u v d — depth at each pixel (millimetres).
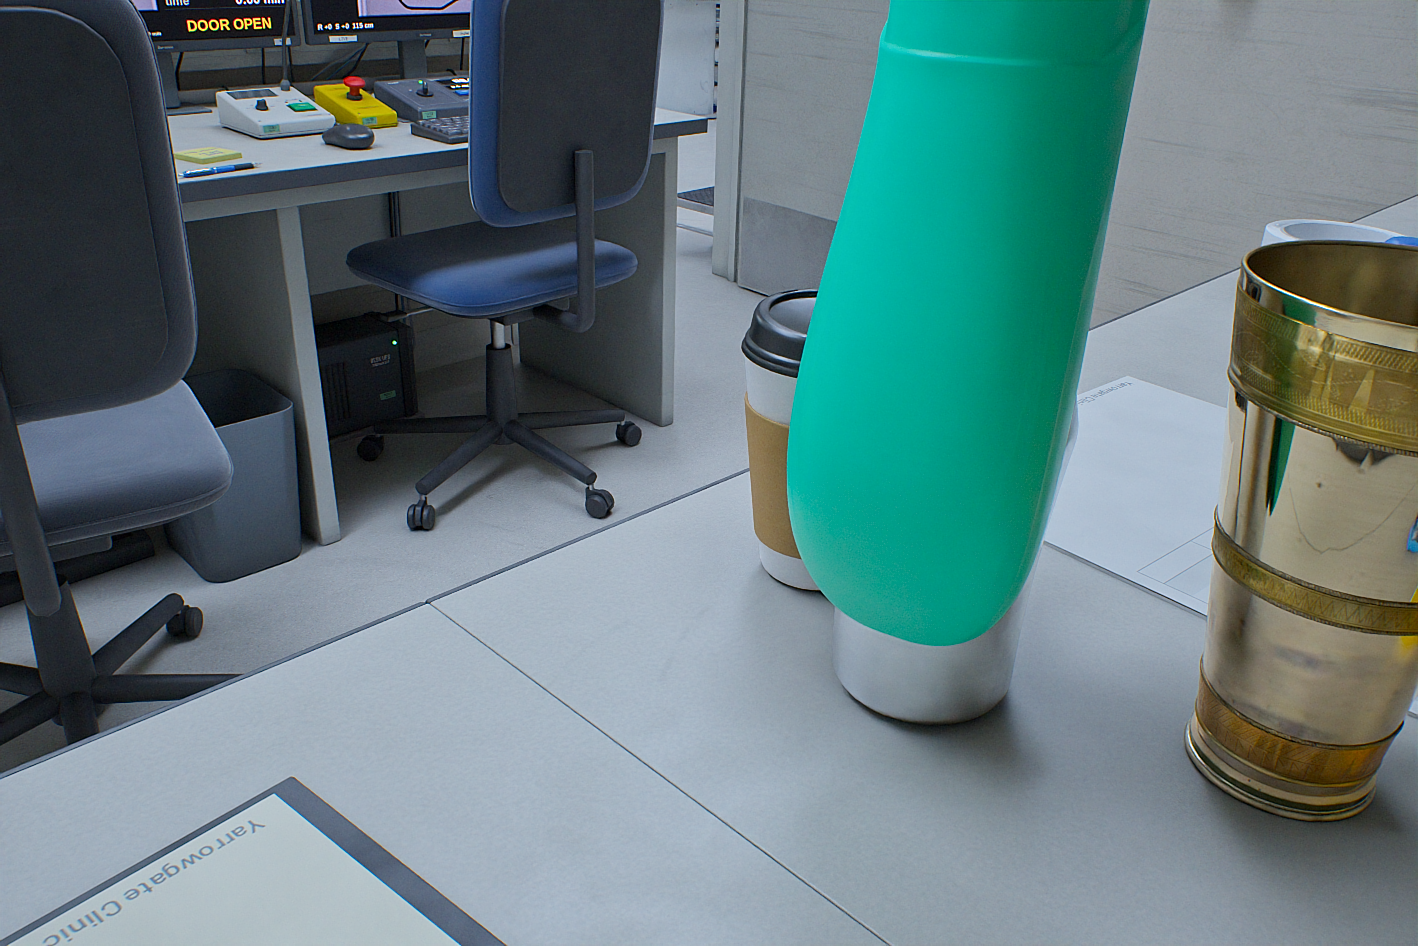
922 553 321
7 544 1298
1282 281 340
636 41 2080
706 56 6873
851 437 316
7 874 309
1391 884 323
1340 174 2669
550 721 375
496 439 2492
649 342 2752
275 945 286
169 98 2288
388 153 2006
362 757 356
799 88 3436
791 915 305
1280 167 2758
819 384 323
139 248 1206
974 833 335
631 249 2699
